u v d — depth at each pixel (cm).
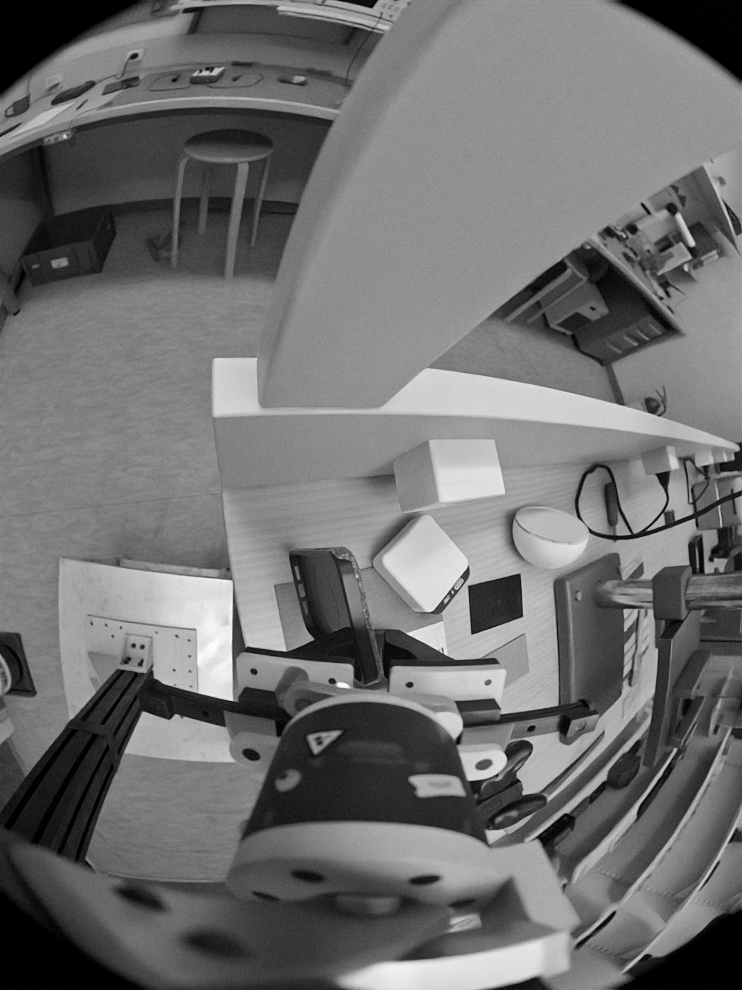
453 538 37.3
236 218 90.1
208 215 120.5
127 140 57.8
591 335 217.2
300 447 19.7
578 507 47.0
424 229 5.4
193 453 107.1
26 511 75.3
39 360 81.2
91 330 92.8
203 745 53.8
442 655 14.1
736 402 149.3
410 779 5.0
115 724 27.8
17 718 54.4
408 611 33.0
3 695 53.9
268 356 10.2
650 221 123.2
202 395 111.2
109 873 41.6
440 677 10.6
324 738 6.4
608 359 243.5
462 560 33.3
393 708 7.7
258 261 128.9
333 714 7.4
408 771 5.3
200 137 59.7
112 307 97.3
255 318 124.4
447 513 37.5
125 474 95.3
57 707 66.1
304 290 6.9
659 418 35.5
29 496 76.6
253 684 10.5
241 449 17.9
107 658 47.4
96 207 75.0
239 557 27.6
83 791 14.6
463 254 6.3
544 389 22.6
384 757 5.7
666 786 88.6
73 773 15.5
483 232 5.5
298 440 18.2
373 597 31.7
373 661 15.2
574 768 40.7
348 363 11.0
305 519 30.7
